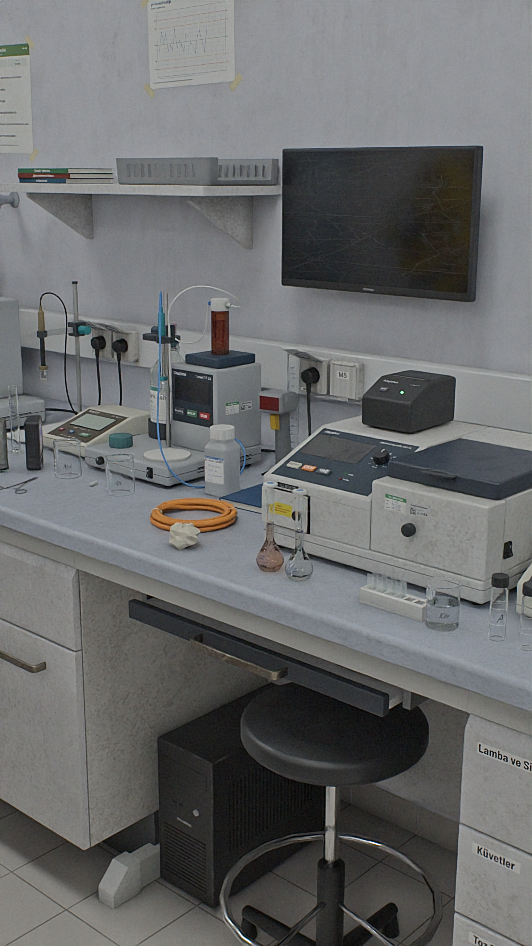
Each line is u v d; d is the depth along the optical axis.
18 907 2.411
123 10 2.823
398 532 1.799
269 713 1.965
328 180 2.372
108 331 2.992
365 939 2.192
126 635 2.323
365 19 2.345
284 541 1.975
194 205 2.521
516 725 1.550
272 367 2.644
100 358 3.069
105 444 2.559
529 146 2.151
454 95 2.239
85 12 2.919
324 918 2.056
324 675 1.788
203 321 2.842
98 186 2.624
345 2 2.371
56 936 2.320
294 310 2.630
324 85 2.449
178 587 1.918
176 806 2.409
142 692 2.390
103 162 2.983
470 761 1.606
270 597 1.777
